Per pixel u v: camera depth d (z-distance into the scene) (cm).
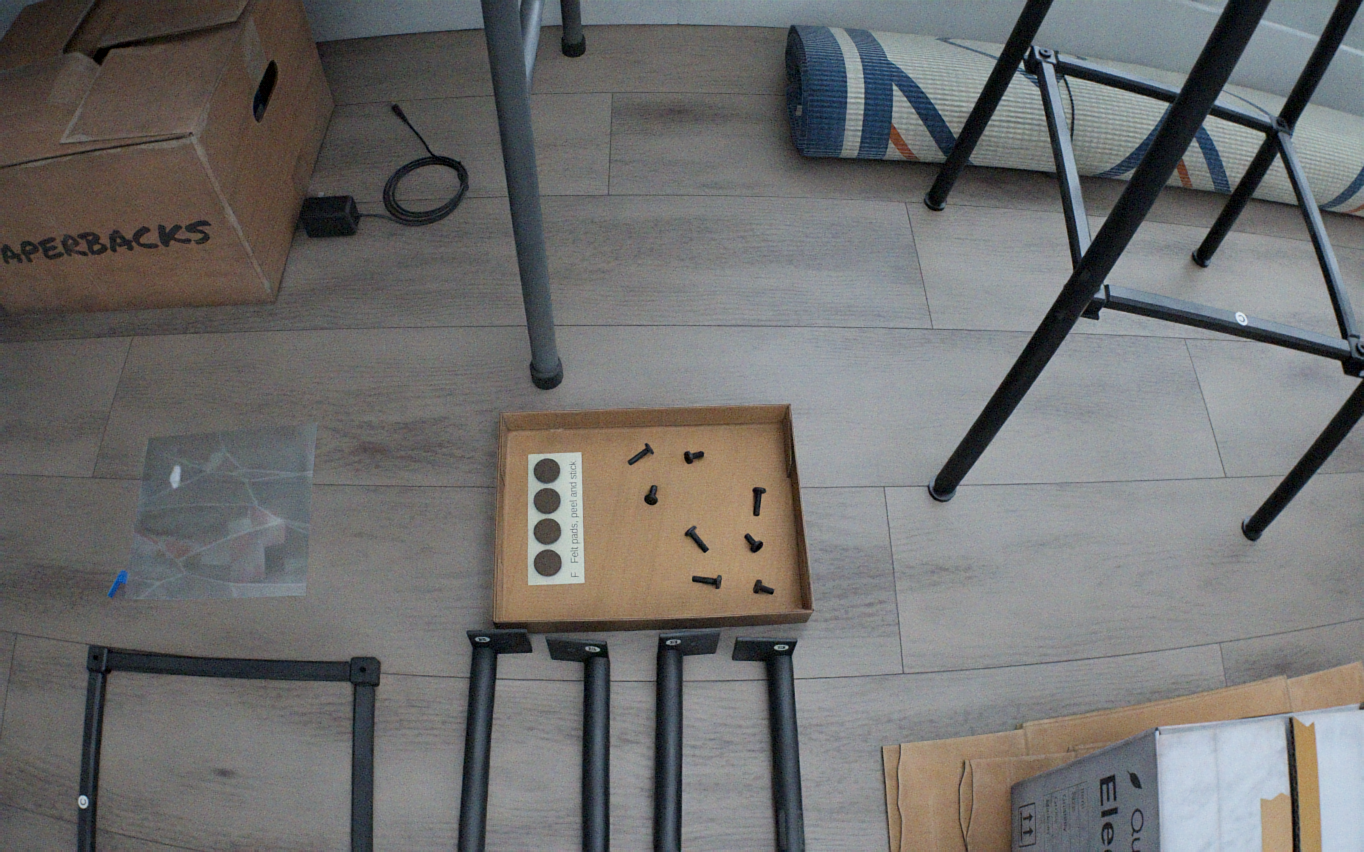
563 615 77.5
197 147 72.4
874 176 103.2
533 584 78.7
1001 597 78.3
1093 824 52.0
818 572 79.7
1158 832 43.4
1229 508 82.3
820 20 115.5
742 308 93.5
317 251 97.4
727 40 115.5
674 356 90.6
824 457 85.3
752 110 108.4
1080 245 63.4
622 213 99.7
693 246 97.5
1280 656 74.1
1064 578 79.1
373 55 114.7
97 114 72.4
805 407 87.9
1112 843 48.7
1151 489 83.5
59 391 88.4
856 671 75.2
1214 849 41.8
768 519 82.0
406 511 82.2
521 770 71.0
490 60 58.2
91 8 84.6
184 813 67.4
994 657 75.6
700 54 113.9
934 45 101.1
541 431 86.2
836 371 89.9
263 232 89.0
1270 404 88.6
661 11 114.8
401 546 80.5
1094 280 56.9
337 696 73.5
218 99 75.3
